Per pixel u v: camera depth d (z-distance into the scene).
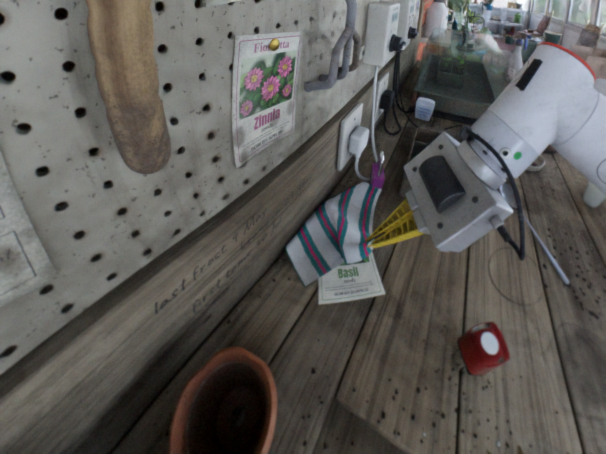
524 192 0.274
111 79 0.059
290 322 0.112
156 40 0.100
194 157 0.119
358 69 0.380
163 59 0.104
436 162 0.205
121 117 0.061
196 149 0.121
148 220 0.081
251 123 0.168
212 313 0.095
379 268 0.181
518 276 0.139
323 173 0.282
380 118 0.546
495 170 0.161
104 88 0.058
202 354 0.069
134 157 0.063
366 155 0.417
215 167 0.134
